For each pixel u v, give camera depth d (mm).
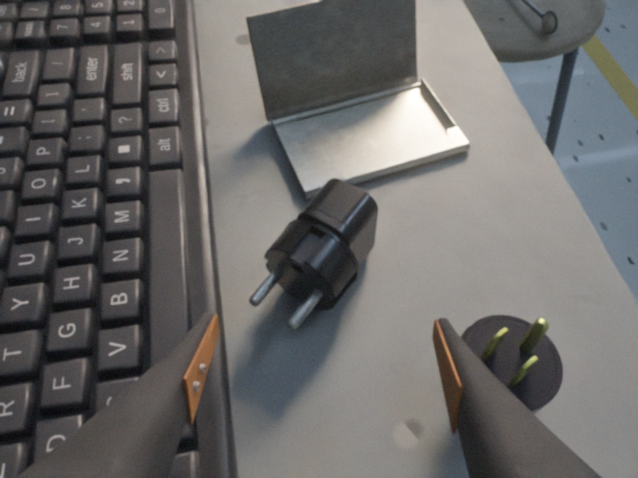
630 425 205
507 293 239
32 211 241
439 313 234
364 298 239
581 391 213
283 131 297
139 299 218
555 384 183
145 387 135
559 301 236
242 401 213
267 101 297
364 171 274
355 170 274
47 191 248
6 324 209
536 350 190
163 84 295
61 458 111
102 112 281
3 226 241
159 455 123
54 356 205
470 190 274
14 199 248
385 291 241
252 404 212
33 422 193
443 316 233
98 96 291
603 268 246
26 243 236
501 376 185
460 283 242
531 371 186
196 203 254
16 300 214
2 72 301
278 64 288
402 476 196
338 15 284
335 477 196
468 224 261
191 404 146
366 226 221
